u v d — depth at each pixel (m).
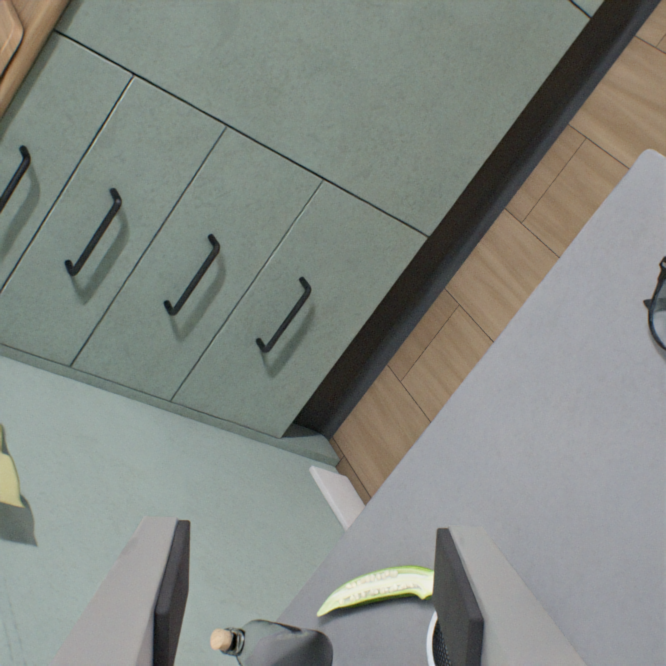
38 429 1.518
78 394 1.674
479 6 1.623
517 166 1.925
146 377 1.756
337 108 1.622
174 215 1.612
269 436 1.938
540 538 0.737
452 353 1.917
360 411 2.047
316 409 2.059
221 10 1.467
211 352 1.781
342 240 1.762
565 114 1.894
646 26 1.829
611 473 0.712
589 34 1.831
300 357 1.864
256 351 1.818
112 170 1.532
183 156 1.565
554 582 0.717
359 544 0.863
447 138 1.733
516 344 0.809
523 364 0.798
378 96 1.639
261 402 1.885
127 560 0.152
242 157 1.604
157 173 1.563
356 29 1.563
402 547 0.828
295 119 1.604
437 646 0.717
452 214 1.928
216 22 1.473
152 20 1.437
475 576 0.153
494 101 1.730
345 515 1.869
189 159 1.571
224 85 1.529
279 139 1.612
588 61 1.862
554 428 0.758
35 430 1.511
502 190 1.939
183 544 0.161
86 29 1.408
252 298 1.754
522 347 0.804
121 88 1.471
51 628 1.192
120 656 0.124
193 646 1.320
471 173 1.792
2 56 1.362
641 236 0.756
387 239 1.798
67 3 1.366
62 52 1.413
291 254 1.737
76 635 0.128
